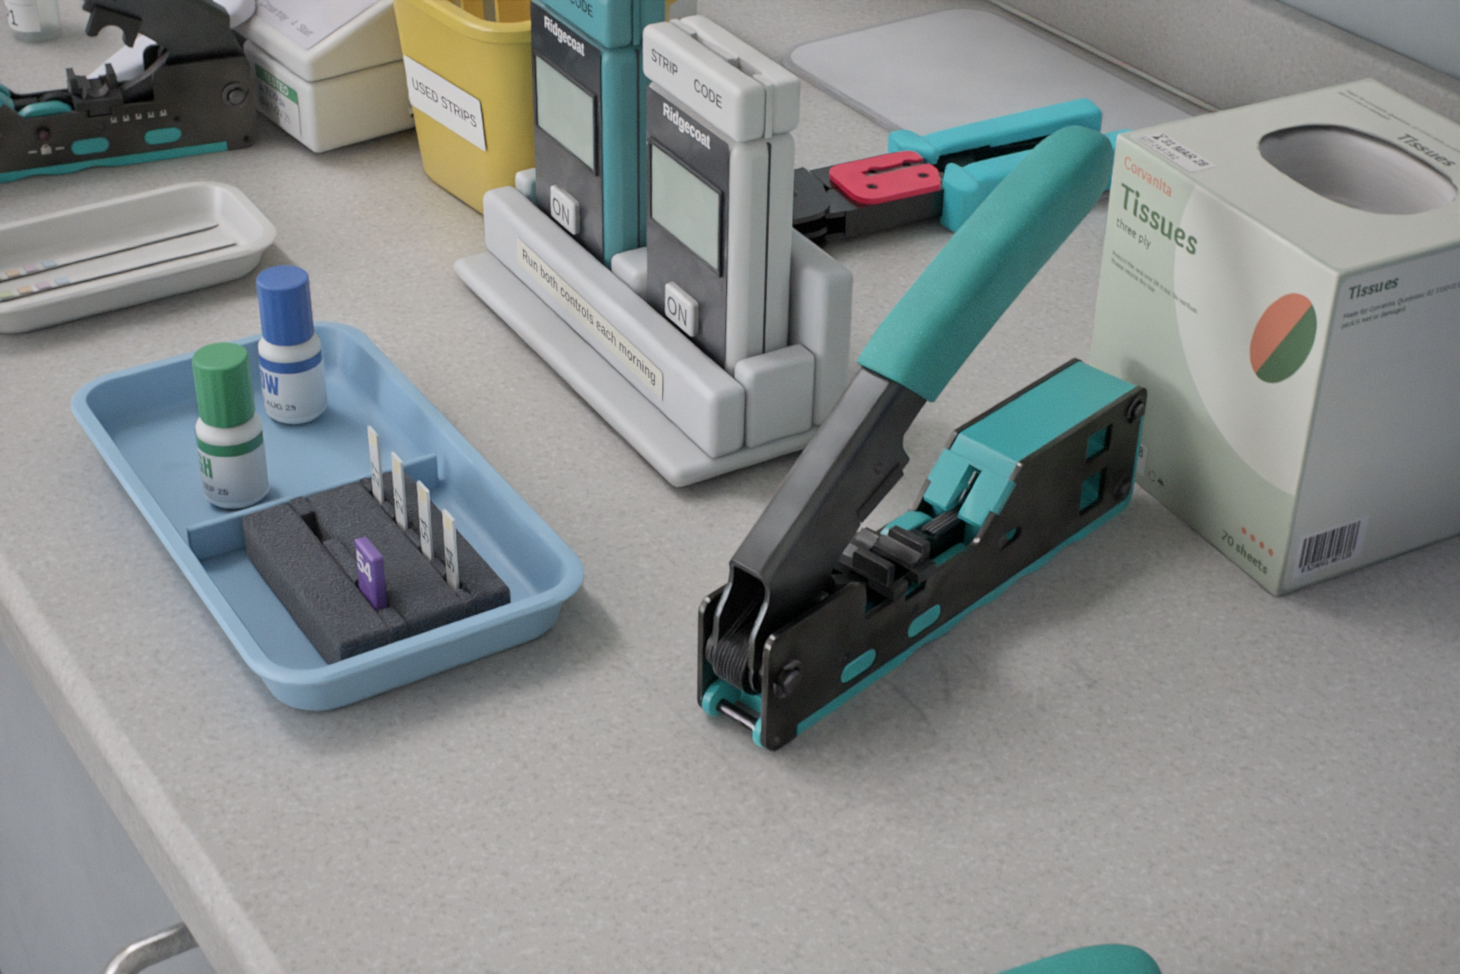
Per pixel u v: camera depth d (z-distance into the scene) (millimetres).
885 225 969
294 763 674
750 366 789
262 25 1025
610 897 628
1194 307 754
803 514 657
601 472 812
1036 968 579
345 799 661
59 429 830
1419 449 750
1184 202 745
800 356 796
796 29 1172
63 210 941
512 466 814
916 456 825
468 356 880
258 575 750
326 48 998
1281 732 694
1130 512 796
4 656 891
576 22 832
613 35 815
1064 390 767
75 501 790
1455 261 709
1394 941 619
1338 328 698
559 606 724
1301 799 668
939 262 677
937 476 740
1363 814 663
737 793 666
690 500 797
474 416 843
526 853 643
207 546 754
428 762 675
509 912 623
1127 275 784
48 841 934
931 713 699
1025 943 616
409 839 647
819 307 789
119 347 881
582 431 835
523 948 611
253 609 734
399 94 1032
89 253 938
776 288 790
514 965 606
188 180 1008
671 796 664
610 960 608
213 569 752
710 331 805
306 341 813
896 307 674
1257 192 732
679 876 636
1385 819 661
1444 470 763
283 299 799
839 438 663
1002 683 713
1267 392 730
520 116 936
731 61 764
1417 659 727
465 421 840
